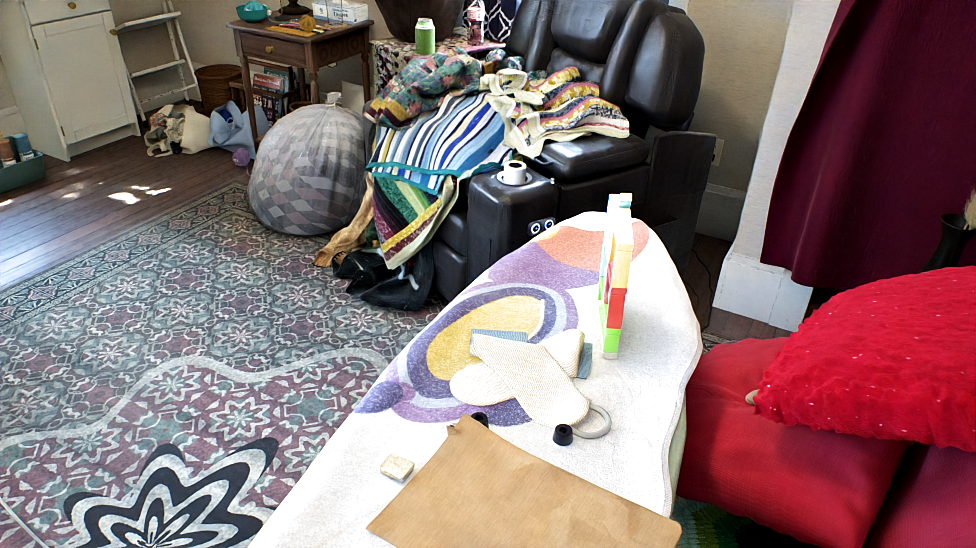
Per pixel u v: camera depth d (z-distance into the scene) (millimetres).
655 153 2277
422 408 888
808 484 864
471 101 2408
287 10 3372
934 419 758
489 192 2082
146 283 2698
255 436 2051
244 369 2297
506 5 2995
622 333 1033
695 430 1005
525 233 2120
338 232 2877
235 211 3209
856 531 819
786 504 861
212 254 2890
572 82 2365
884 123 2093
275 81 3828
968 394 740
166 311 2551
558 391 917
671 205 2443
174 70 4338
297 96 3927
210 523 1795
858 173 2166
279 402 2173
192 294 2646
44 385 2205
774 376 896
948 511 778
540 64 2685
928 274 994
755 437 944
